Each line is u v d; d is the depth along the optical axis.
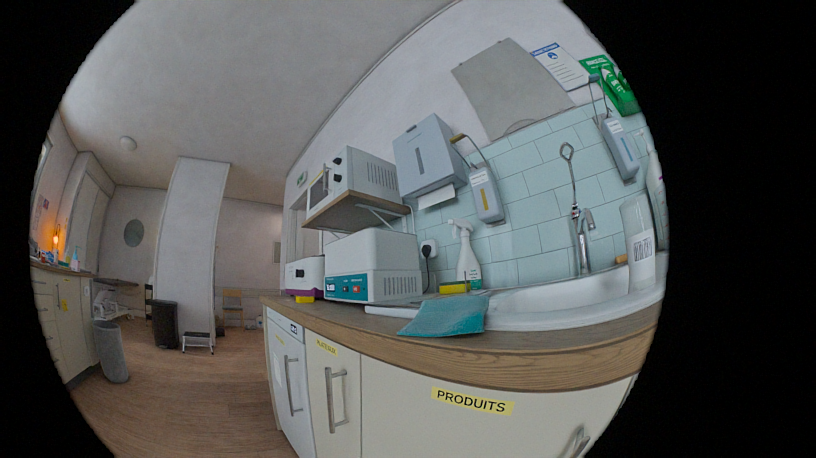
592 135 0.219
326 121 2.120
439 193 0.771
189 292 2.124
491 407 0.114
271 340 0.856
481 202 0.580
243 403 1.009
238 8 0.577
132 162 1.915
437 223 0.837
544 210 0.442
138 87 0.795
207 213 2.475
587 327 0.063
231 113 1.787
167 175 2.663
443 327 0.186
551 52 0.215
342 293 0.573
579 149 0.288
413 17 0.812
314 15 0.830
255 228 4.265
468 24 0.546
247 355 2.066
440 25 0.727
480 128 0.657
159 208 3.012
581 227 0.260
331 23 0.925
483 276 0.630
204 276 2.301
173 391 0.803
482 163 0.587
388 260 0.513
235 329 3.317
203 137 2.049
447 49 0.735
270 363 0.888
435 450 0.140
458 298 0.235
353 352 0.321
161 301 1.660
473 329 0.155
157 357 1.212
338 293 0.593
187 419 0.579
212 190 2.562
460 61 0.681
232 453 0.459
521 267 0.506
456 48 0.679
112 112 0.792
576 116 0.258
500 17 0.337
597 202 0.254
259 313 3.921
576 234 0.298
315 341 0.451
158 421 0.397
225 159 2.652
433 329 0.192
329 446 0.344
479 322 0.155
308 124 2.191
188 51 0.785
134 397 0.440
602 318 0.052
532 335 0.107
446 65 0.765
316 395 0.426
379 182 0.928
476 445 0.103
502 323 0.151
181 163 2.288
